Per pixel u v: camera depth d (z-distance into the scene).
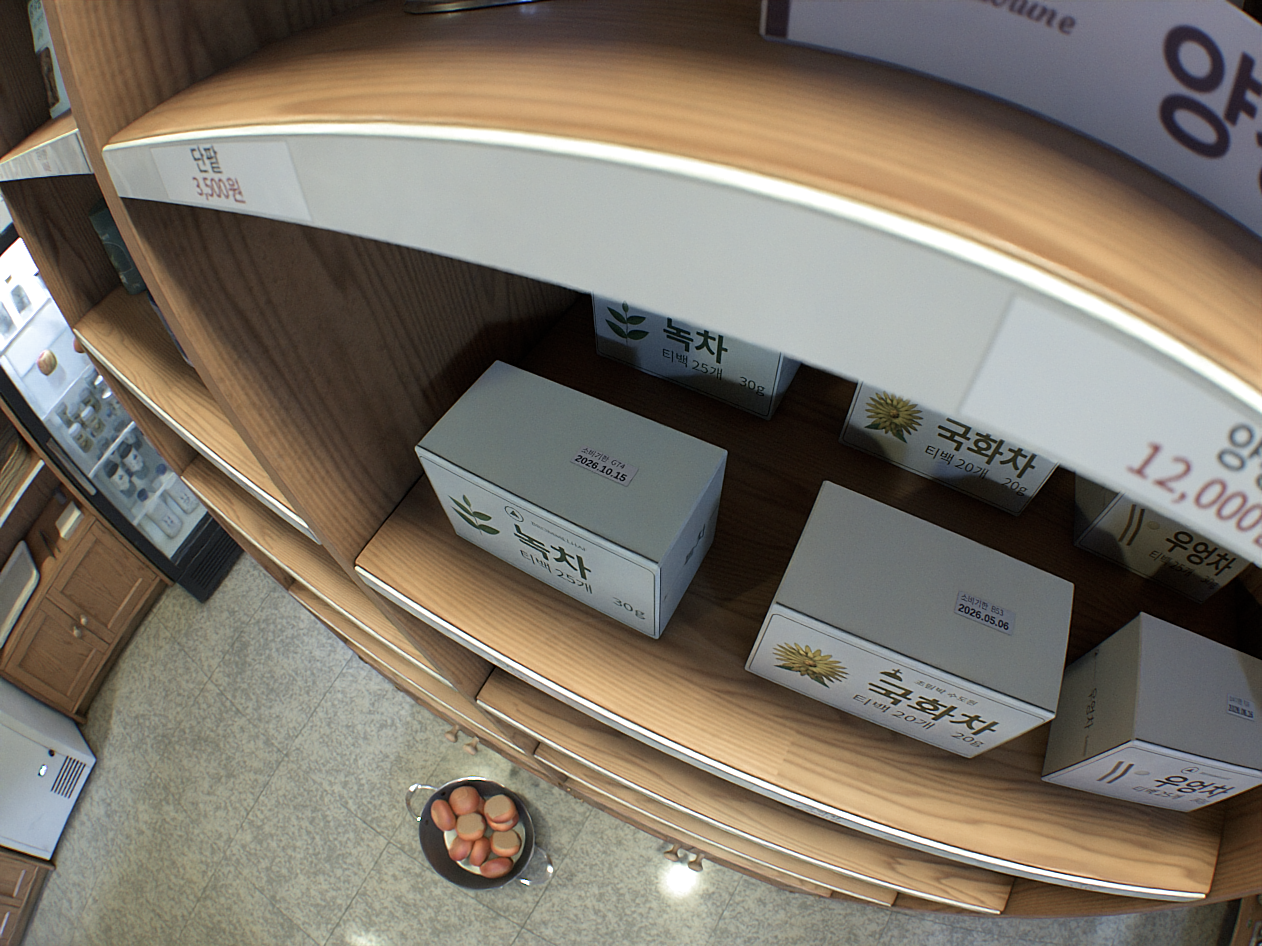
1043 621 0.209
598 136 0.059
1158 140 0.064
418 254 0.280
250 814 1.352
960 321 0.051
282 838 1.324
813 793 0.243
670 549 0.235
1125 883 0.187
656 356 0.385
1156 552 0.280
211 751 1.457
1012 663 0.200
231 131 0.079
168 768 1.388
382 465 0.317
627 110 0.062
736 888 1.323
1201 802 0.186
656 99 0.064
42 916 0.809
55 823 1.045
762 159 0.054
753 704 0.271
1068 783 0.224
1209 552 0.254
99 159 0.112
